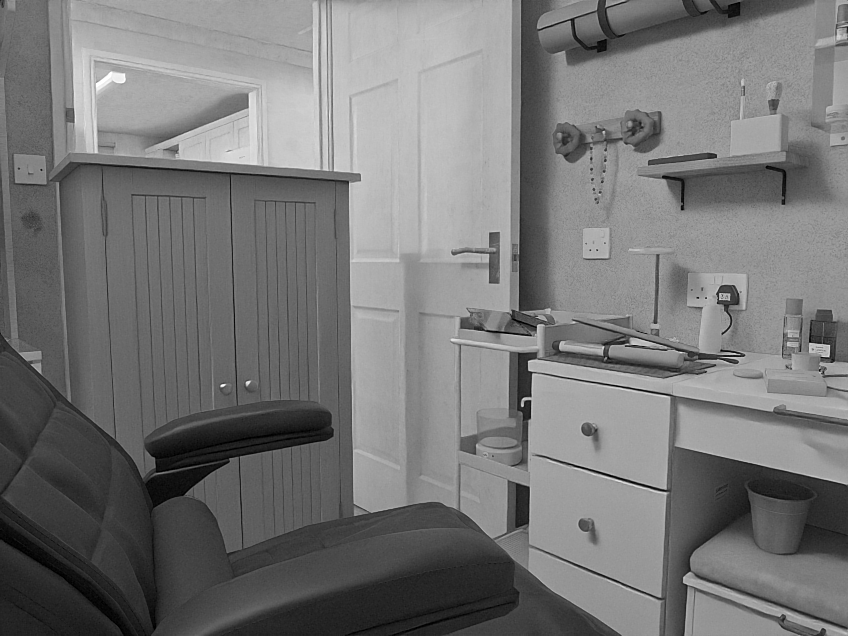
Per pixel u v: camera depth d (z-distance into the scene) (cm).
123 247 149.3
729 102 150.5
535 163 195.1
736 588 110.0
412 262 216.4
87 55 327.9
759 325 149.1
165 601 62.2
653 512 118.2
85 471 63.7
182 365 159.8
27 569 46.8
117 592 51.6
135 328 152.3
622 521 123.3
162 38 353.6
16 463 53.8
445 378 207.6
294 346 177.1
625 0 154.9
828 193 136.2
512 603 53.8
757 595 107.4
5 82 182.4
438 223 205.1
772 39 142.2
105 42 334.6
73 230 158.0
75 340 166.8
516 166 181.3
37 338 193.2
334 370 184.6
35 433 61.9
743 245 150.6
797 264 141.9
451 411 206.4
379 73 223.4
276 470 176.9
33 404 67.0
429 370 213.5
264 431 100.5
